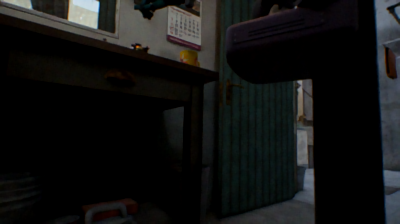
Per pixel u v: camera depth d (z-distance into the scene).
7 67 0.521
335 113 0.424
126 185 1.252
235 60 0.478
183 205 0.847
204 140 1.617
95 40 0.605
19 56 0.536
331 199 0.416
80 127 1.127
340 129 0.418
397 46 4.319
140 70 0.725
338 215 0.408
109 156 1.205
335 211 0.411
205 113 1.637
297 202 1.903
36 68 0.555
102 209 0.754
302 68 0.520
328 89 0.435
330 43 0.384
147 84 0.737
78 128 1.121
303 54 0.435
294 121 2.288
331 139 0.425
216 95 1.715
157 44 1.427
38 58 0.559
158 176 1.376
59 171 1.061
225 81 1.564
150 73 0.746
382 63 4.504
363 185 0.392
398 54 4.297
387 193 2.327
